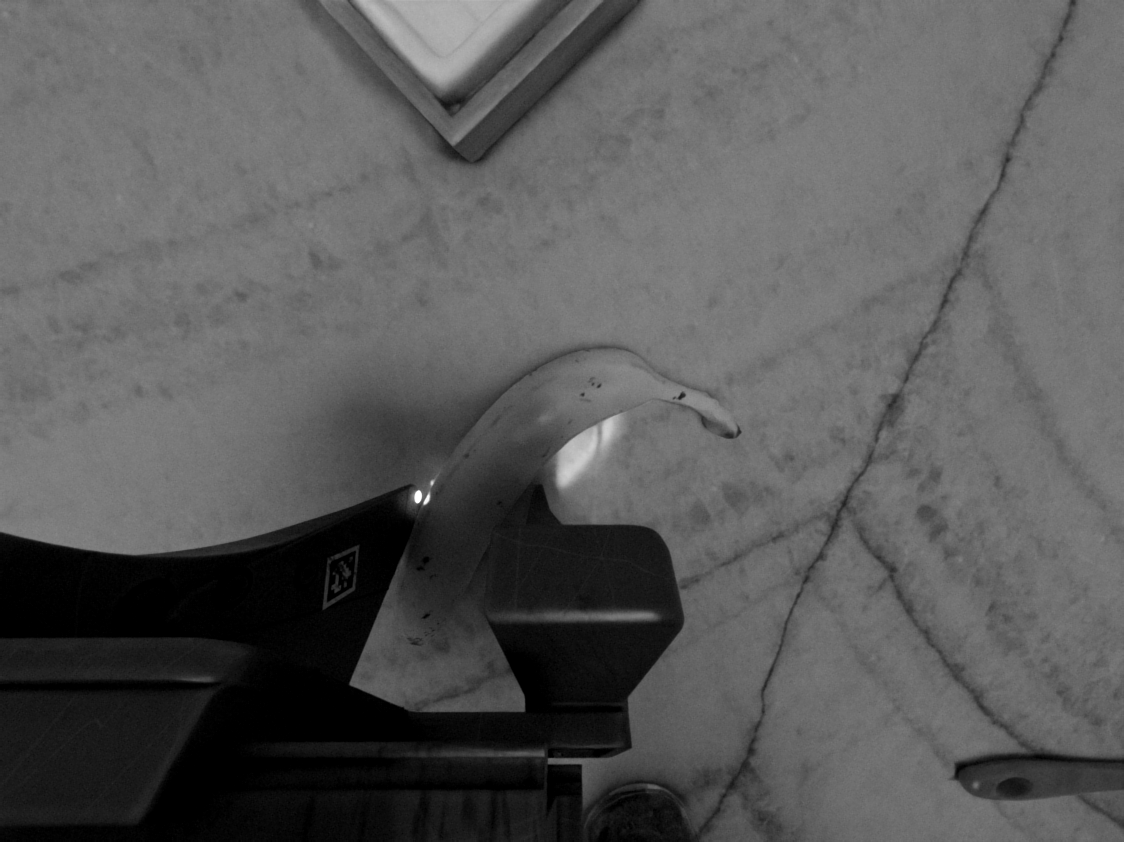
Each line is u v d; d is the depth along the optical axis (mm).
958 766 200
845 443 180
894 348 179
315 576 93
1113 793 211
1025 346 186
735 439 175
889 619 189
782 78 165
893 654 191
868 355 178
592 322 164
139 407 149
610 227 162
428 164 153
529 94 138
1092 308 188
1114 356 191
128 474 151
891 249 175
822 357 176
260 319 151
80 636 50
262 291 151
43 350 145
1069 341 188
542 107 156
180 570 62
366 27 115
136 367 148
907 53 169
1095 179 183
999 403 187
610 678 52
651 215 163
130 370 148
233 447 154
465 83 113
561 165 158
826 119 168
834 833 195
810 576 183
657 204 163
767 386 174
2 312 143
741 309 170
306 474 157
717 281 168
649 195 163
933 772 198
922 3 168
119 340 147
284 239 150
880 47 168
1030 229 181
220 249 148
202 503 154
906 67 170
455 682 170
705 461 174
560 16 120
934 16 169
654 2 157
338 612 103
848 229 173
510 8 107
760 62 163
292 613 86
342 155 150
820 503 181
